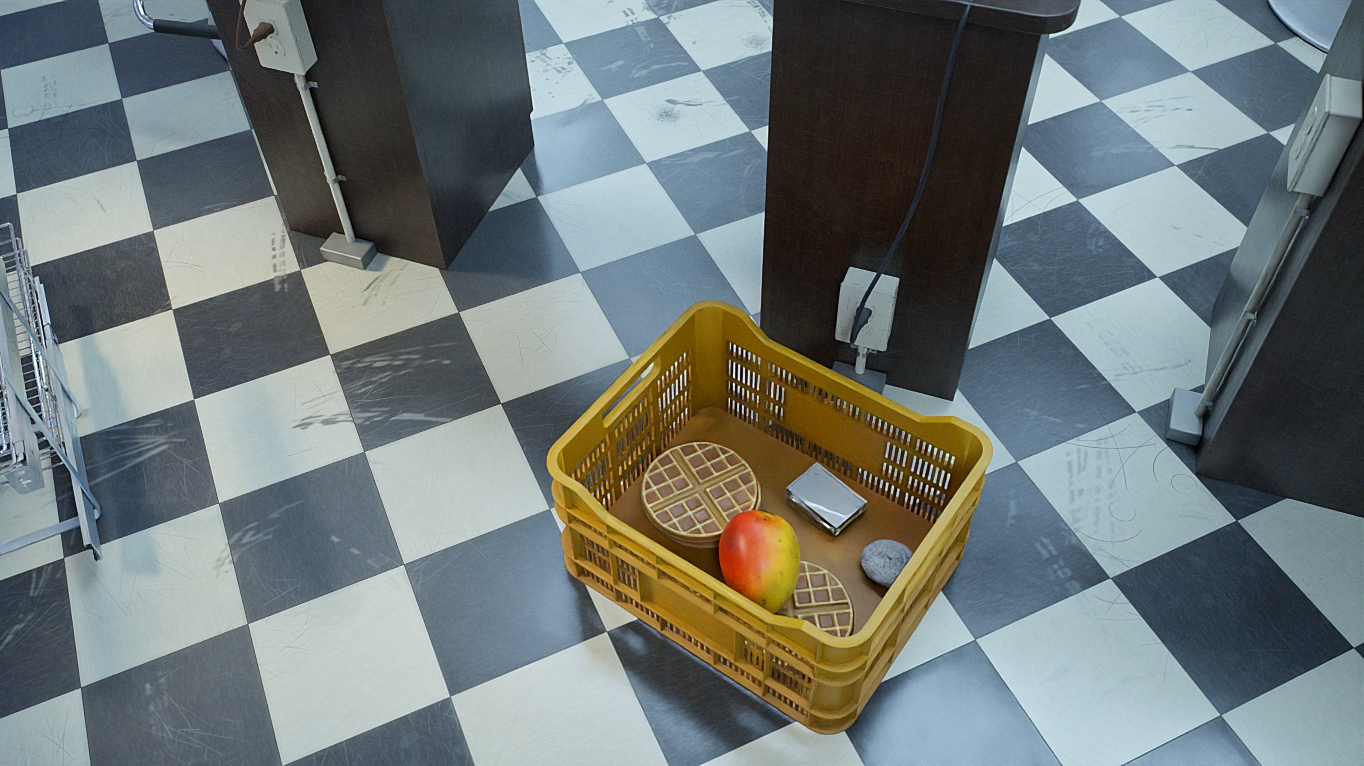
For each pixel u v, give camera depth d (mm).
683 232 2255
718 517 1736
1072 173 2339
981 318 2090
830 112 1630
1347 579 1731
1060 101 2491
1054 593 1728
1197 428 1881
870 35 1520
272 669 1680
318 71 1935
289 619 1732
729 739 1596
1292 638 1672
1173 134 2410
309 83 1959
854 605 1718
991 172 1607
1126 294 2119
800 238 1822
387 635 1711
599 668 1668
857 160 1673
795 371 1770
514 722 1619
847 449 1818
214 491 1886
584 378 2021
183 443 1951
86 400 2017
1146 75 2543
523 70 2297
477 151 2199
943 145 1603
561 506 1628
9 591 1774
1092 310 2096
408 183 2059
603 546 1629
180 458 1930
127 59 2677
